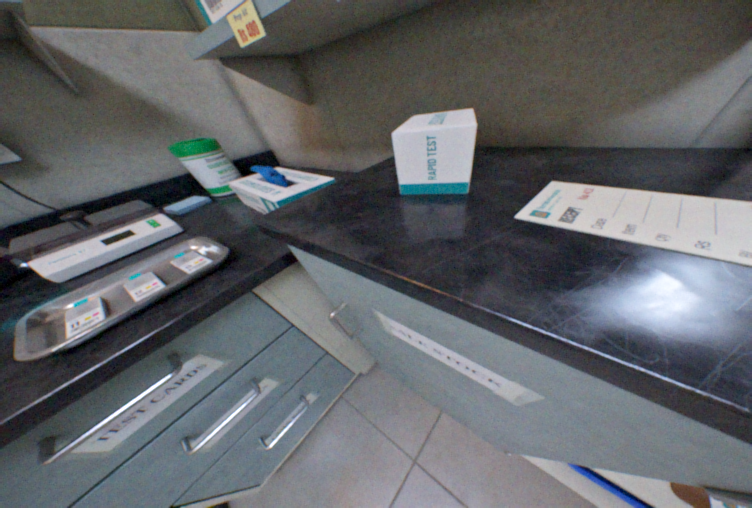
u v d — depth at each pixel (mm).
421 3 292
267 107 659
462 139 205
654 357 94
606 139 306
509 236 175
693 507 332
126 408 249
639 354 95
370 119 492
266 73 455
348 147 591
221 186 601
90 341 247
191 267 326
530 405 212
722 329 99
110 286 321
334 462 681
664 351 95
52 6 429
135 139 571
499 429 386
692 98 245
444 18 309
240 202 562
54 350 221
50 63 417
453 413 582
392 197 268
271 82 467
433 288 142
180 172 661
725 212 161
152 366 286
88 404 251
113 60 502
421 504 589
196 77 610
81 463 268
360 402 803
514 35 285
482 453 652
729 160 227
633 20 231
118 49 501
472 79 341
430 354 281
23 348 227
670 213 169
